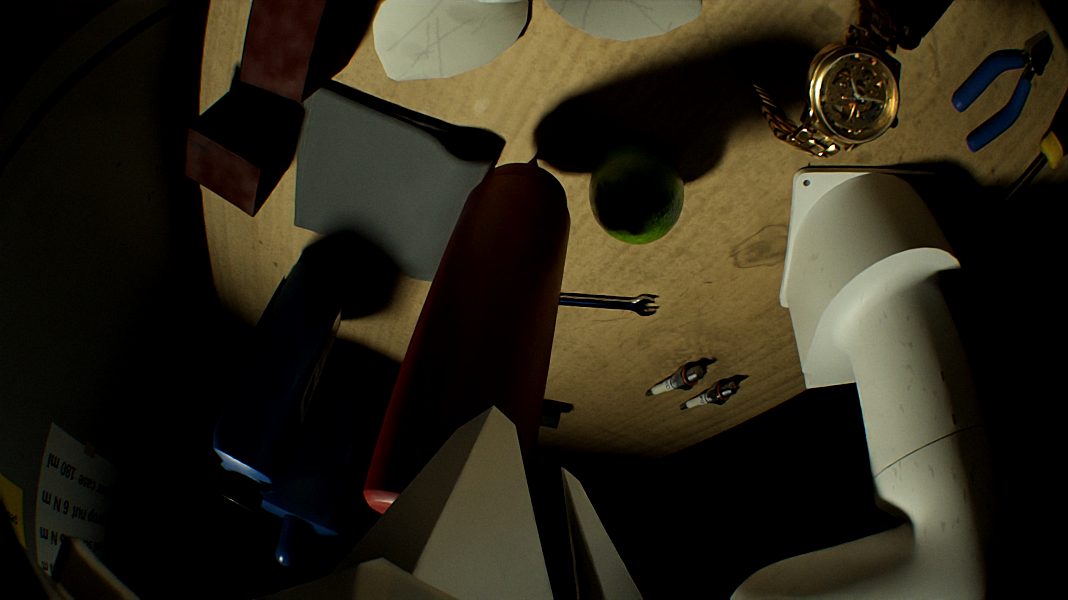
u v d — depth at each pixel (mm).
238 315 476
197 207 371
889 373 172
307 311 333
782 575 162
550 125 245
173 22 163
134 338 302
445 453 60
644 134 240
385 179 281
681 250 305
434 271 341
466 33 182
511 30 192
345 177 283
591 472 682
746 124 221
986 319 1391
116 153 182
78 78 94
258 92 233
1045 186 147
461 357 143
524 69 219
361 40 207
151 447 379
